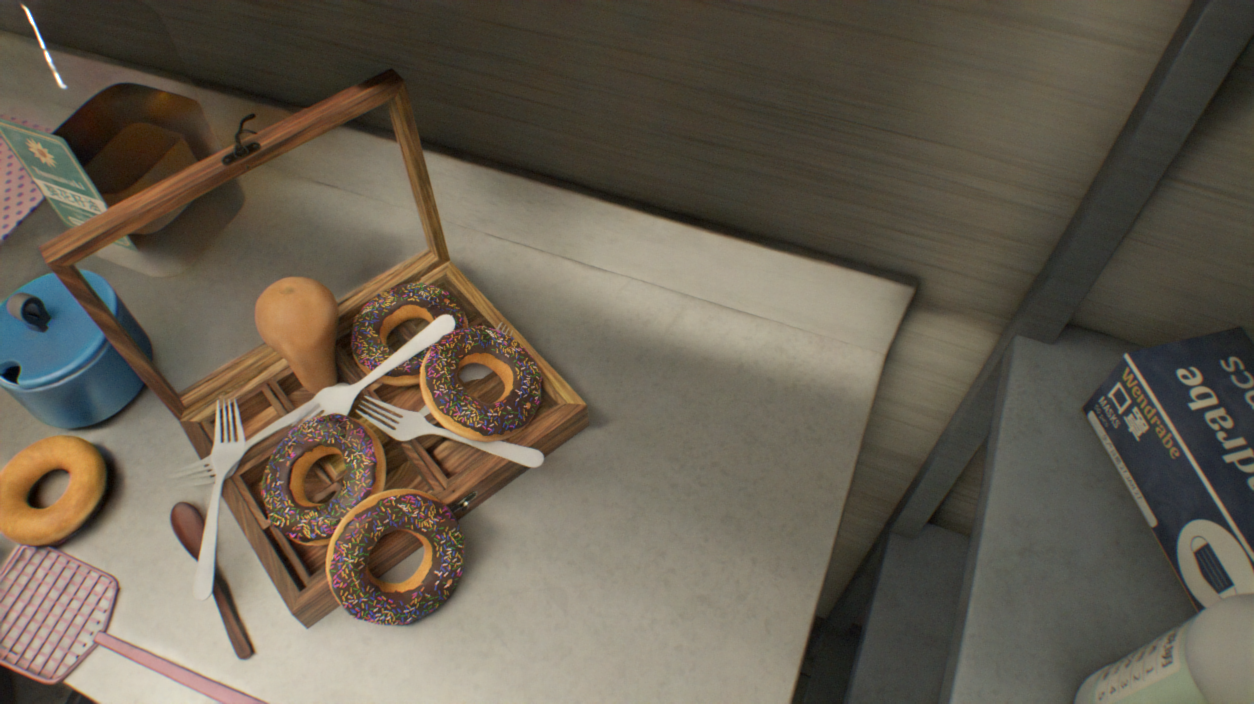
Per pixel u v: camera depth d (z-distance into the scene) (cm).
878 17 54.5
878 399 86.3
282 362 75.3
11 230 90.8
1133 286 62.5
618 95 68.5
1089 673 50.7
